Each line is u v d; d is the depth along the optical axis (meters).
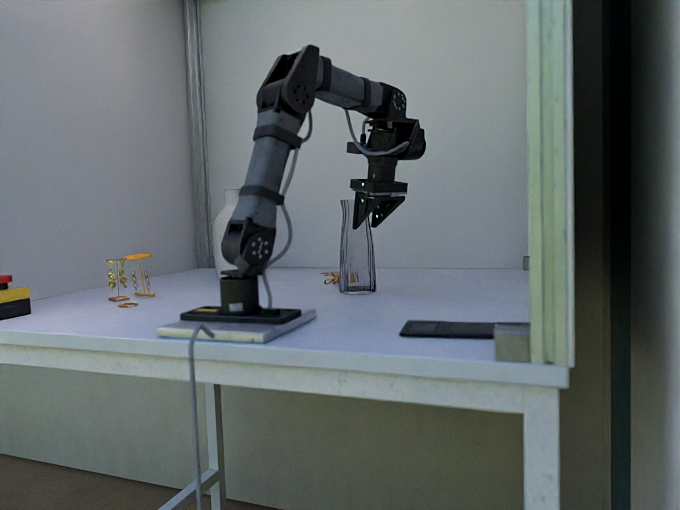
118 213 1.491
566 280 0.597
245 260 0.829
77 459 2.362
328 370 0.719
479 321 0.850
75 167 1.356
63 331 0.888
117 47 1.494
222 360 0.766
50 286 1.285
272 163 0.874
